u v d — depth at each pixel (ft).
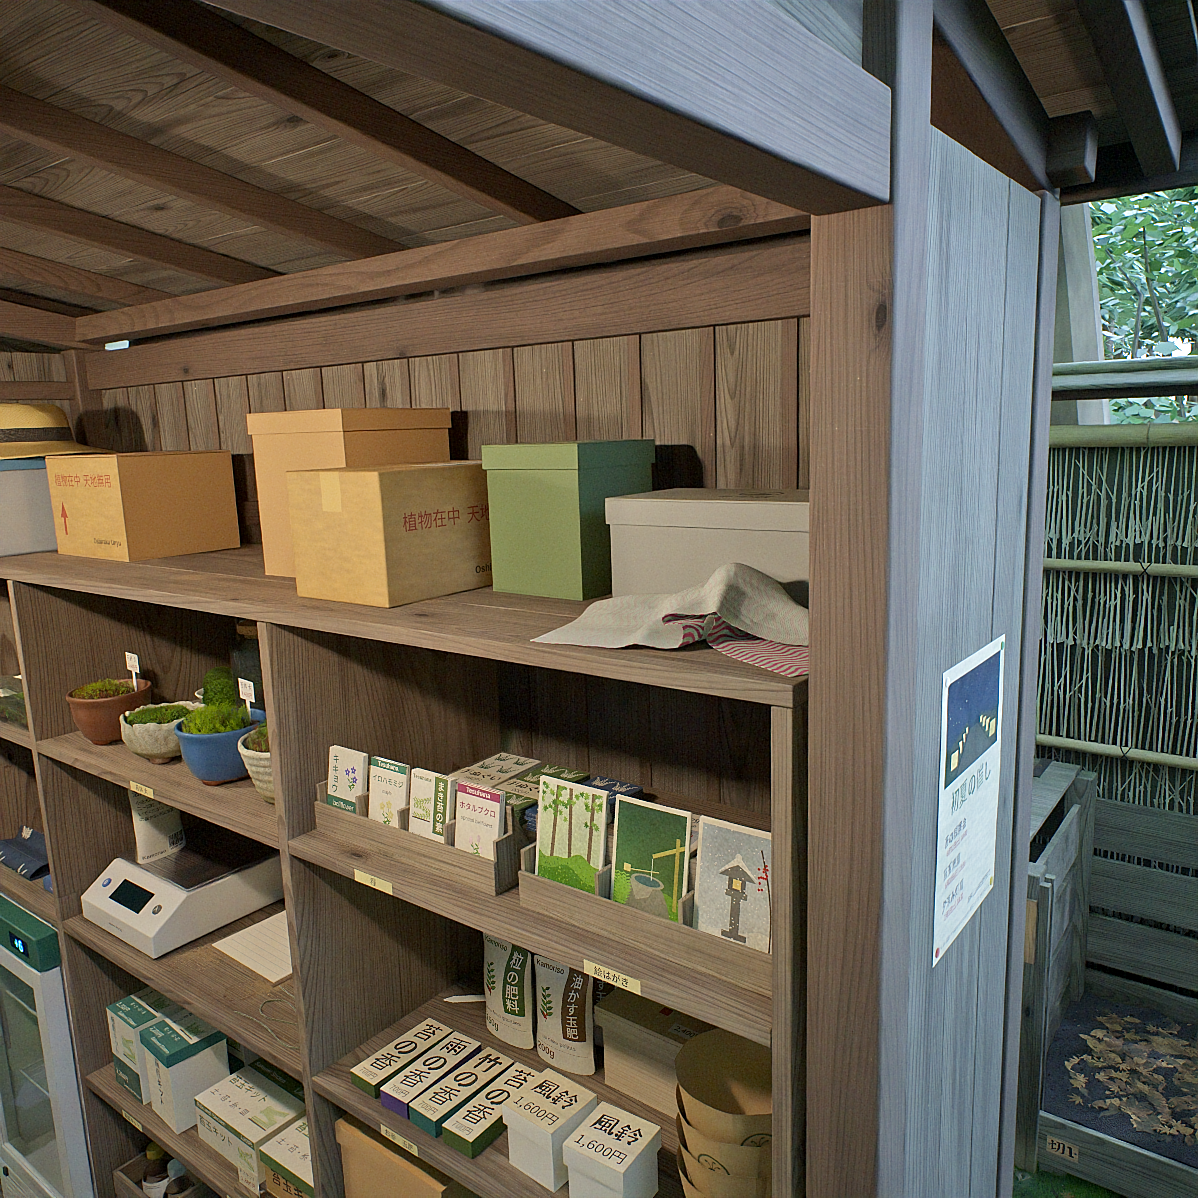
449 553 4.374
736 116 1.696
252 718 5.473
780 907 2.863
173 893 5.966
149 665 6.642
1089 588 9.064
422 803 4.156
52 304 8.045
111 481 6.000
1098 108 3.622
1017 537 3.489
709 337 4.447
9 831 7.594
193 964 5.737
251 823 4.679
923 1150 3.161
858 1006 2.700
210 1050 6.047
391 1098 4.420
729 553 3.704
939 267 2.597
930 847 2.954
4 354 7.565
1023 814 3.849
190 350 6.922
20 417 6.732
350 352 5.864
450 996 5.325
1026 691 3.719
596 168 4.505
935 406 2.662
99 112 4.276
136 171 4.534
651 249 4.511
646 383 4.717
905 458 2.459
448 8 1.153
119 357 7.544
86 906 6.259
